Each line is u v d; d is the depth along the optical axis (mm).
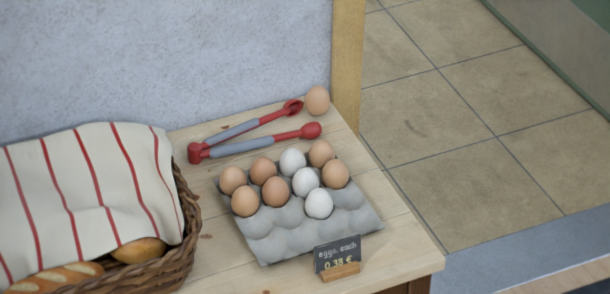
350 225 1813
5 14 1734
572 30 3220
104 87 1890
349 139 1989
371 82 3324
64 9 1769
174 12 1856
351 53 2051
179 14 1862
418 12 3589
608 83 3141
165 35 1876
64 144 1830
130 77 1899
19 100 1838
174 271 1689
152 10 1836
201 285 1735
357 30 2024
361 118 3202
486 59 3410
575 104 3255
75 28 1798
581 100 3269
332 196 1849
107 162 1834
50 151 1822
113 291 1649
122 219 1749
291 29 1978
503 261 2800
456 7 3610
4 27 1747
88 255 1733
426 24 3541
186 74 1943
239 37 1941
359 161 1947
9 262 1707
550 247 2837
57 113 1883
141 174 1826
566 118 3209
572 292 2728
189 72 1943
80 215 1746
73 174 1820
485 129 3171
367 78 3338
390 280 1756
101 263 1758
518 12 3441
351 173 1924
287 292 1726
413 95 3281
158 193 1814
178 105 1977
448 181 3013
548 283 2752
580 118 3209
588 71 3207
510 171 3044
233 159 1948
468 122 3193
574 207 2946
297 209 1832
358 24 2016
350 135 1997
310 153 1902
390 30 3516
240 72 1989
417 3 3625
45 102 1860
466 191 2985
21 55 1788
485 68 3377
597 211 2933
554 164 3067
